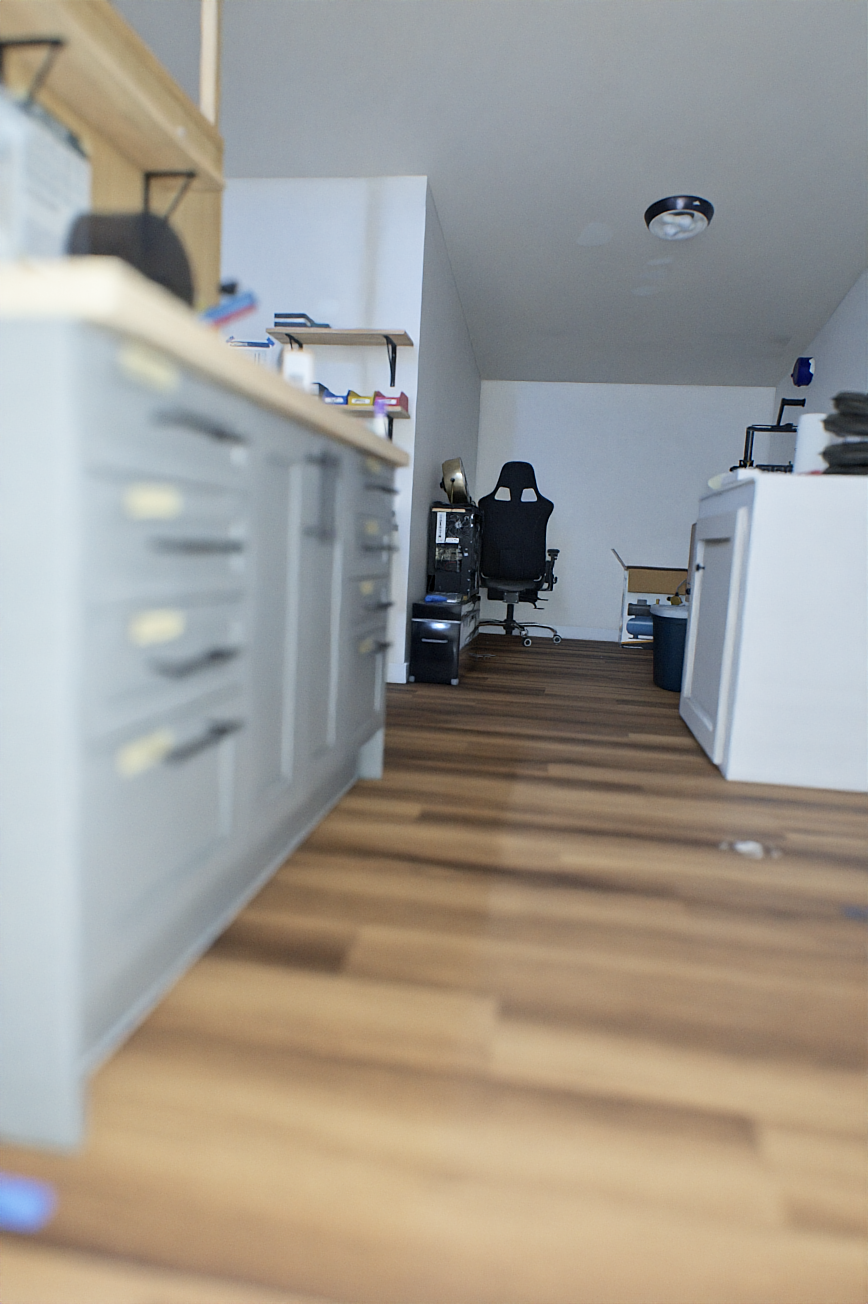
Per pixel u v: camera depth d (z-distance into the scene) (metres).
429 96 3.153
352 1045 1.105
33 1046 0.878
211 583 1.128
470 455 5.928
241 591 1.234
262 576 1.315
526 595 6.272
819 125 3.149
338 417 1.529
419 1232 0.809
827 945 1.466
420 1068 1.064
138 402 0.921
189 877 1.125
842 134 3.190
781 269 4.258
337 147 3.513
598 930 1.479
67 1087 0.878
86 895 0.873
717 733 2.637
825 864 1.862
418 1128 0.954
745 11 2.641
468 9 2.718
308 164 3.650
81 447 0.807
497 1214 0.836
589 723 3.262
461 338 5.073
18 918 0.862
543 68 2.961
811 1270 0.788
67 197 1.570
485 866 1.748
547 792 2.305
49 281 0.775
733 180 3.536
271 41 2.927
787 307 4.677
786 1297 0.758
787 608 2.453
